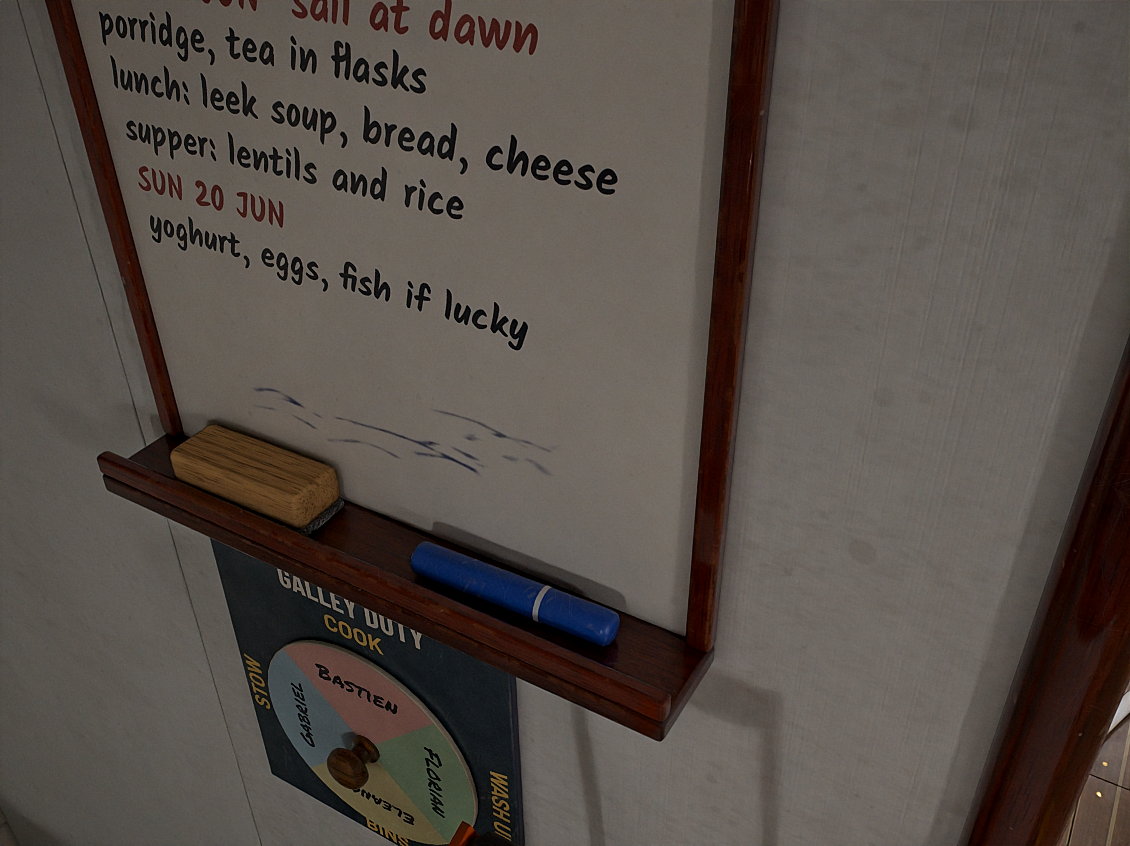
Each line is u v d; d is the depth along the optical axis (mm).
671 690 508
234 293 586
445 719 694
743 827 600
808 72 367
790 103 376
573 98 413
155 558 812
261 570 720
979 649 453
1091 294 355
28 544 925
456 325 509
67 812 1269
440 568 559
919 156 362
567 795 678
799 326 419
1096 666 410
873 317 401
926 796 513
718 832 615
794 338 423
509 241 466
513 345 496
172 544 786
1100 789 2074
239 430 652
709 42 374
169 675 909
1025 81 333
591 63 402
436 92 446
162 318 634
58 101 591
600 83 404
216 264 581
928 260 378
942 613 453
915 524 438
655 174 411
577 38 399
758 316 427
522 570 577
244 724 880
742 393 450
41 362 750
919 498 430
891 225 379
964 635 453
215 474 610
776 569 490
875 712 503
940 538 435
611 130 412
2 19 580
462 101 441
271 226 542
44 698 1106
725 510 477
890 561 454
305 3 458
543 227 452
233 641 814
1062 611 409
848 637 488
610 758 633
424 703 697
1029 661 432
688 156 400
